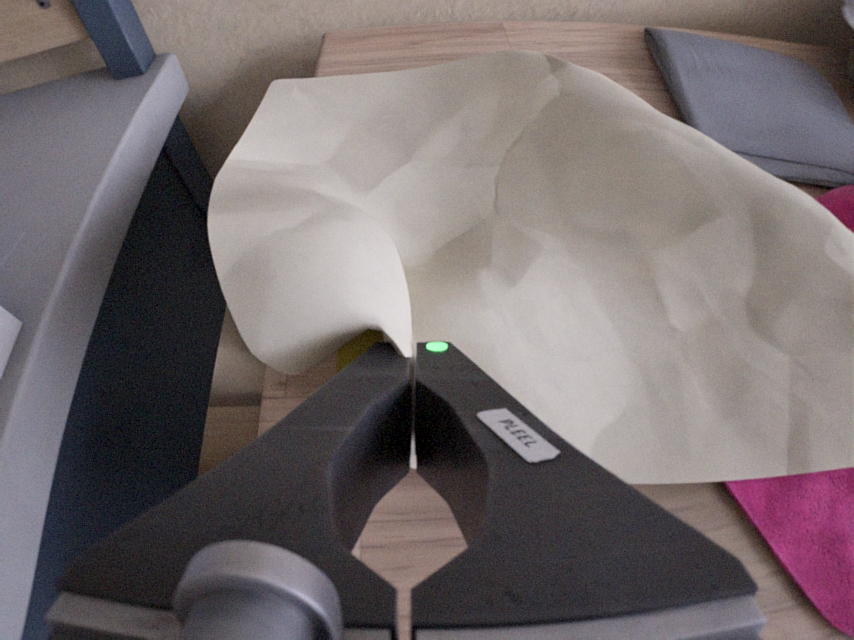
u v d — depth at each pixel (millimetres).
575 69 198
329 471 70
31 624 151
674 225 152
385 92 230
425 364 105
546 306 141
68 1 220
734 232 142
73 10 225
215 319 370
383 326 110
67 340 184
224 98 337
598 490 64
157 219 287
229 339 682
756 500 121
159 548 52
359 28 297
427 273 152
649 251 152
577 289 147
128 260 254
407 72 237
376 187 194
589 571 50
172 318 302
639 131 168
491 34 260
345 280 113
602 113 177
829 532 112
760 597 109
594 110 179
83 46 281
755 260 137
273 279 113
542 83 197
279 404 148
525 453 73
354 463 82
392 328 111
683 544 53
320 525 58
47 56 281
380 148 207
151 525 56
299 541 55
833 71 246
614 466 120
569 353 134
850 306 122
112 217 220
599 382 130
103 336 228
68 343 185
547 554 53
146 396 265
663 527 56
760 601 108
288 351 120
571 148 178
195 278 339
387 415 94
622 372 132
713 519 122
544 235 164
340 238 126
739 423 122
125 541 53
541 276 149
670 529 55
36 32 231
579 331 138
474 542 56
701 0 271
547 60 206
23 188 216
